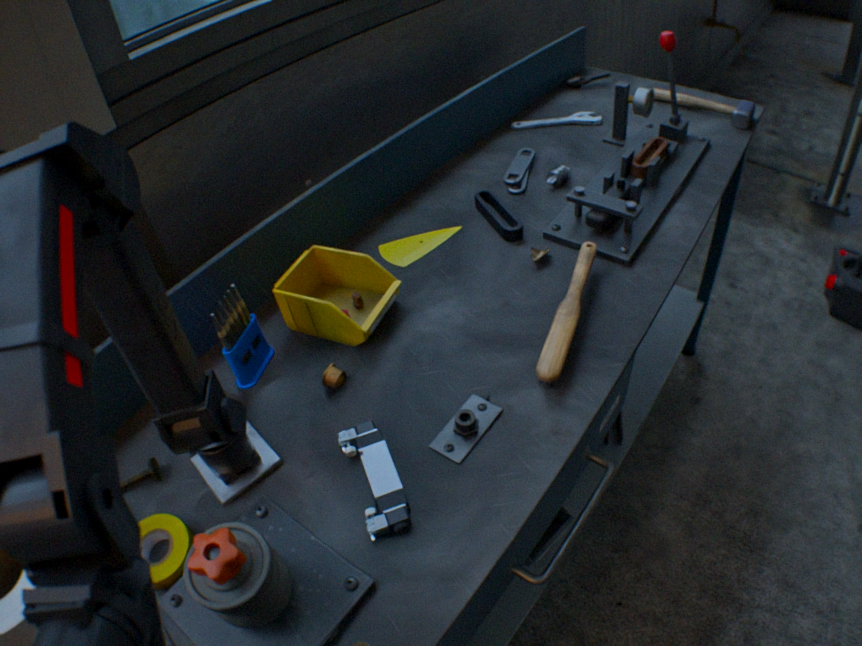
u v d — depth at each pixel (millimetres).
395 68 1086
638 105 1004
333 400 692
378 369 722
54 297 286
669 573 1307
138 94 676
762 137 2923
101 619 250
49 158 303
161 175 766
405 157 990
